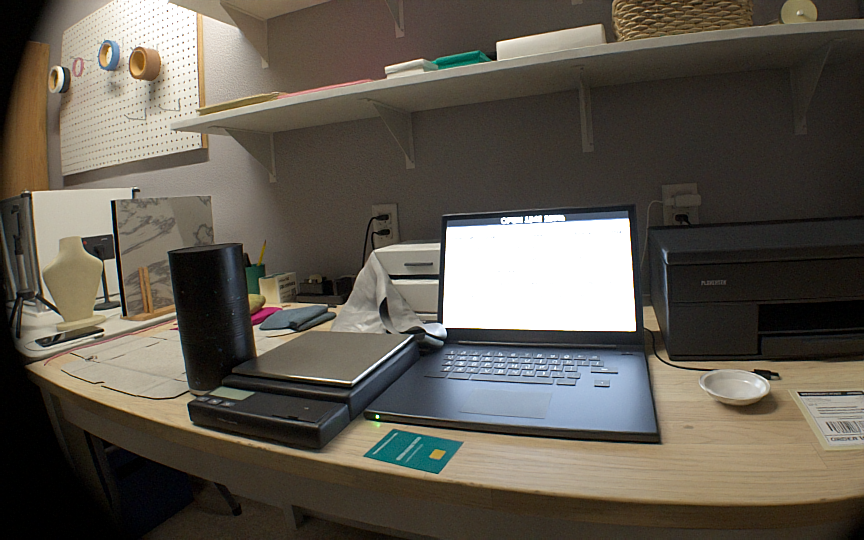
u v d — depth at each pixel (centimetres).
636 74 82.8
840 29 58.1
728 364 53.5
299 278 117.9
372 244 101.3
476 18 98.5
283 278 108.8
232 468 48.6
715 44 65.2
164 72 125.6
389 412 46.6
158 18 125.5
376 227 109.1
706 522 29.9
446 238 71.9
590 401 45.9
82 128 141.3
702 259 54.1
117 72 133.0
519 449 39.9
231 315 55.8
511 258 67.7
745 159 84.7
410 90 83.0
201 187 126.6
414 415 45.7
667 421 42.2
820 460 32.0
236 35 119.0
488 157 100.0
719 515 29.6
